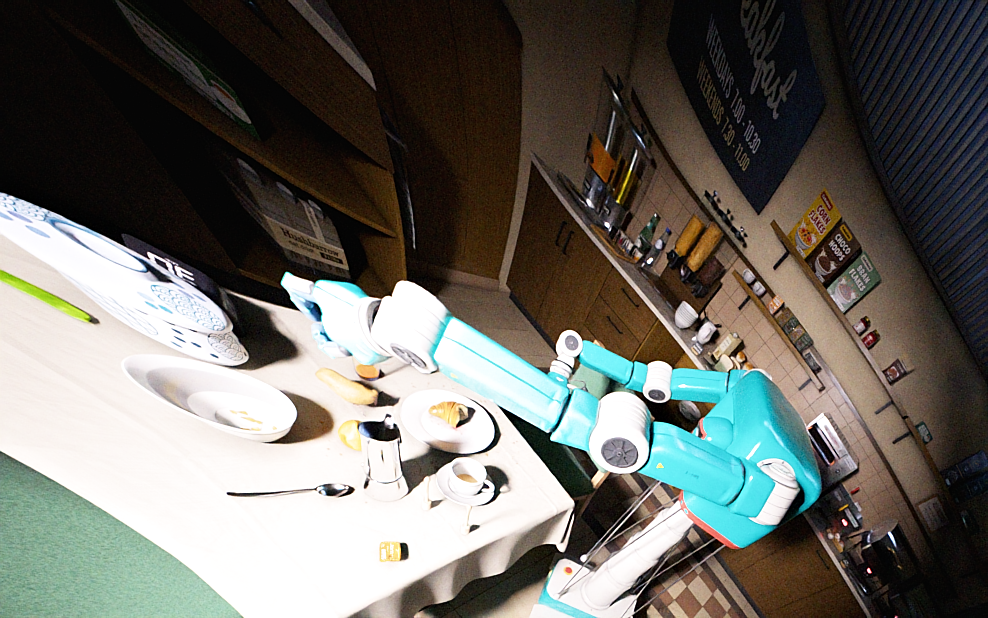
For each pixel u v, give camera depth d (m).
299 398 0.535
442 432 0.739
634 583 1.312
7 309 0.389
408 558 0.611
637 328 1.850
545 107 1.426
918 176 1.267
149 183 0.851
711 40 1.348
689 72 1.418
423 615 1.180
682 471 0.488
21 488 0.458
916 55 1.157
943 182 1.252
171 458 0.405
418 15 1.131
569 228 1.626
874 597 2.475
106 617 0.450
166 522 0.381
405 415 0.672
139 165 0.836
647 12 1.417
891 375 1.734
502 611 1.406
